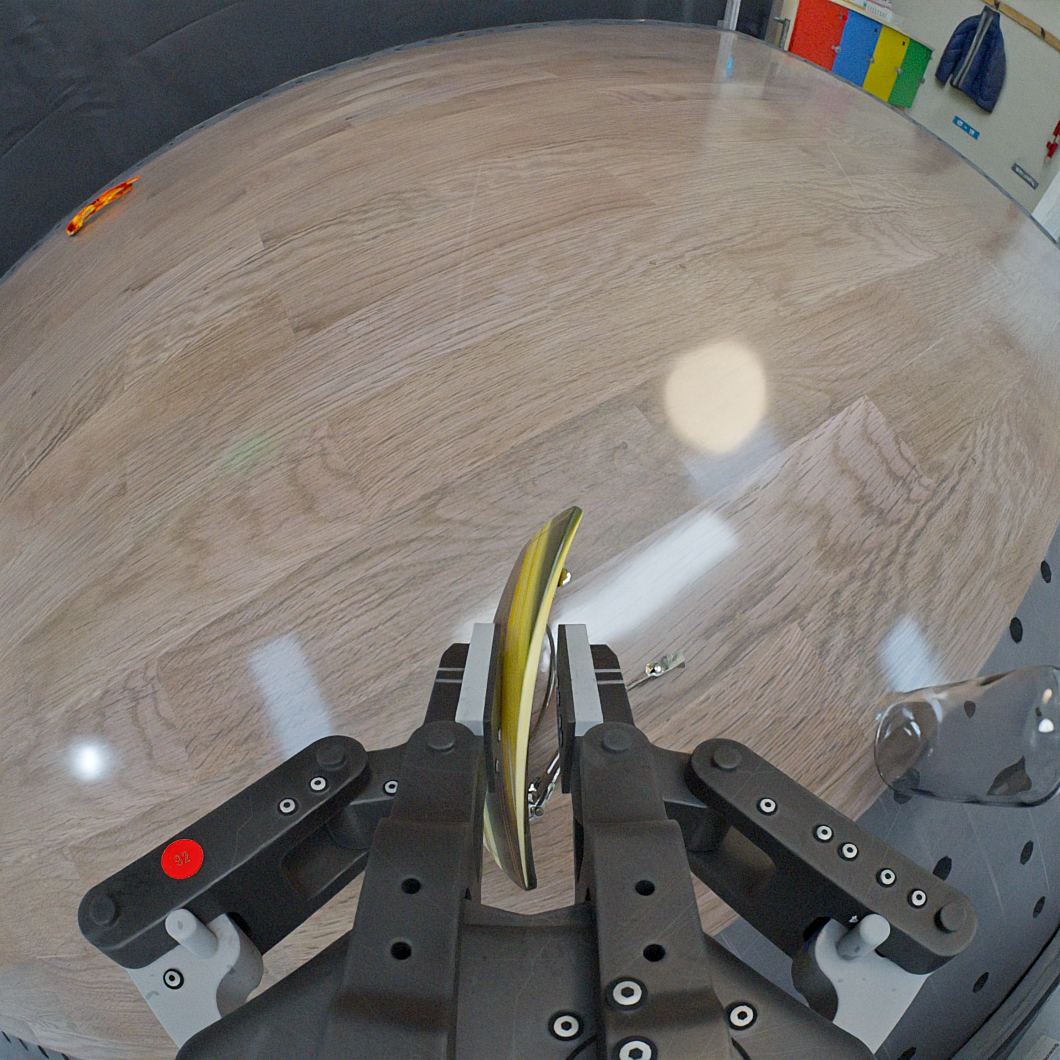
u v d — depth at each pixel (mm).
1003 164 985
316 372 188
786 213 233
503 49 390
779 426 173
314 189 254
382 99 325
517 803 93
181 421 184
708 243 216
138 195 310
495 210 228
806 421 174
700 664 142
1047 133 624
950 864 106
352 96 339
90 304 236
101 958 90
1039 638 135
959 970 82
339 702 140
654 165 250
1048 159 699
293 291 211
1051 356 202
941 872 109
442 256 213
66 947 87
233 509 166
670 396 178
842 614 145
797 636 144
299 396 184
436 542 159
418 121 291
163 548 161
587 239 216
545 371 184
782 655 142
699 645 144
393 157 264
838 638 142
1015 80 569
